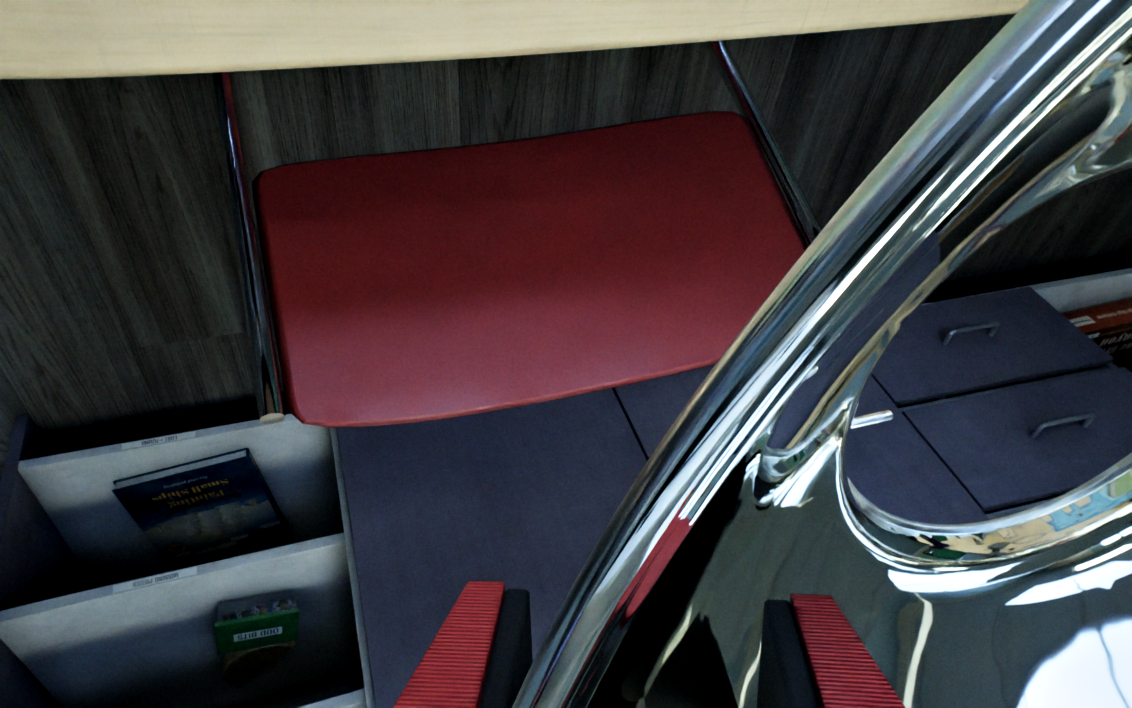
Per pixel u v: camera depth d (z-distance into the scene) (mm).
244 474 1408
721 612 61
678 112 1315
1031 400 1513
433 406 461
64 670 1251
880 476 1358
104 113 1055
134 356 1335
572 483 1301
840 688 53
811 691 54
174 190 1154
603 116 1277
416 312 489
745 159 576
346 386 458
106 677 1300
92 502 1376
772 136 587
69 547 1436
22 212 1116
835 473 73
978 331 1646
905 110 1463
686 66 1260
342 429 1350
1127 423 1488
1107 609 89
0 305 1203
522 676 61
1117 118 54
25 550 1262
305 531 1611
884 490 1337
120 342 1308
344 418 450
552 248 528
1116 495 92
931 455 1399
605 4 355
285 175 519
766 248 543
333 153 1184
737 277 530
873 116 1450
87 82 1024
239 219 496
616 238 538
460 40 347
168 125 1088
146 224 1178
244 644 1273
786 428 57
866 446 1403
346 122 1157
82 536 1427
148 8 304
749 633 67
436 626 1113
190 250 1228
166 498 1392
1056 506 93
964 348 1606
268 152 1155
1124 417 1498
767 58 1296
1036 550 91
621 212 548
